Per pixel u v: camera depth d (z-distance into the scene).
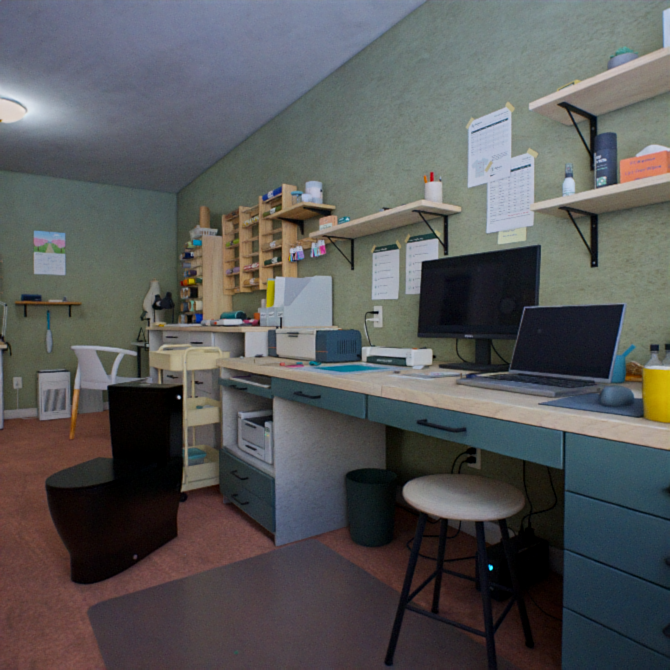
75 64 2.811
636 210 1.534
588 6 1.643
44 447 3.633
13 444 3.722
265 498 2.038
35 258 4.870
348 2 2.295
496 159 1.974
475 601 1.590
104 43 2.605
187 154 4.366
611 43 1.583
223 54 2.738
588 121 1.656
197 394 3.278
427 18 2.279
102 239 5.221
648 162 1.338
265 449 2.153
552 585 1.679
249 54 2.742
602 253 1.627
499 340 1.979
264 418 2.369
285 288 2.932
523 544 1.697
